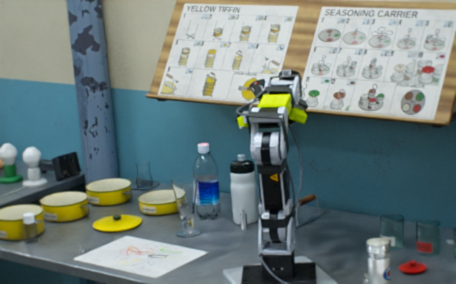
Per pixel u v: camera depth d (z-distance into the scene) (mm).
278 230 2663
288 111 2691
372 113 2899
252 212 3165
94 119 3663
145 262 2925
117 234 3169
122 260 2953
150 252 2999
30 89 3981
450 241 2895
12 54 3997
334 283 2653
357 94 2944
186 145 3579
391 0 2997
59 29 3817
